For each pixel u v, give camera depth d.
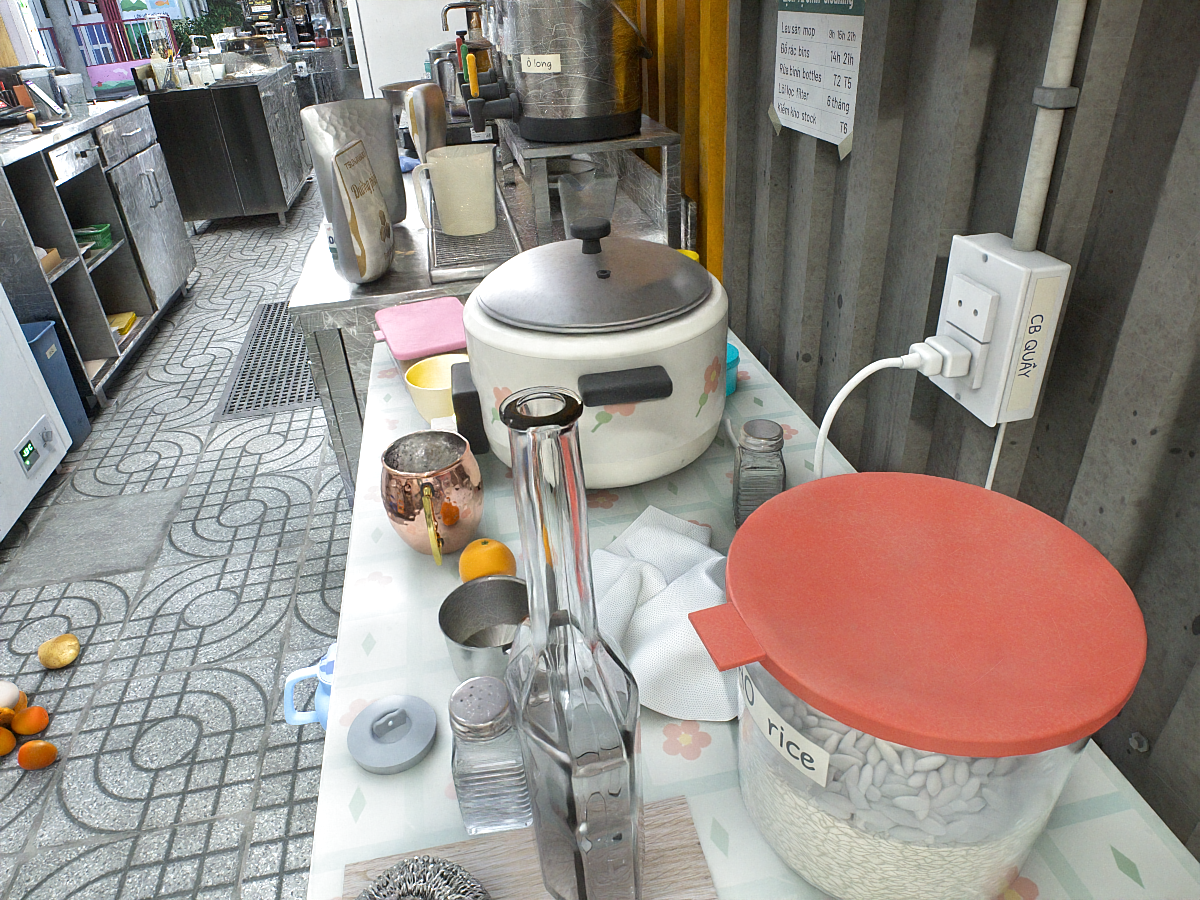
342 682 0.607
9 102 3.035
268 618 1.845
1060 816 0.478
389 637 0.647
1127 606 0.391
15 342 2.266
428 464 0.771
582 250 0.774
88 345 2.933
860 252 0.793
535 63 1.147
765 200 1.015
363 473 0.867
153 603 1.913
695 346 0.723
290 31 6.480
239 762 1.500
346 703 0.589
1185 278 0.433
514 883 0.461
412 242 1.453
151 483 2.394
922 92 0.684
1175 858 0.449
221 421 2.718
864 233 0.779
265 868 1.312
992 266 0.539
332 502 2.249
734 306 1.207
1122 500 0.502
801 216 0.916
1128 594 0.398
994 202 0.614
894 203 0.757
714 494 0.795
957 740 0.332
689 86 1.270
